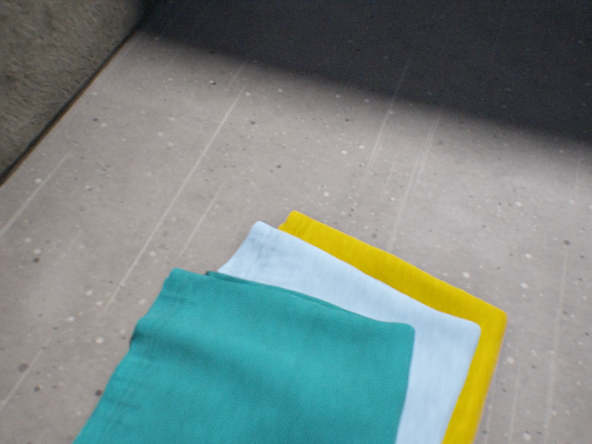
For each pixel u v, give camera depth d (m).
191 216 0.461
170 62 0.573
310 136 0.514
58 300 0.417
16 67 0.455
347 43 0.591
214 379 0.354
